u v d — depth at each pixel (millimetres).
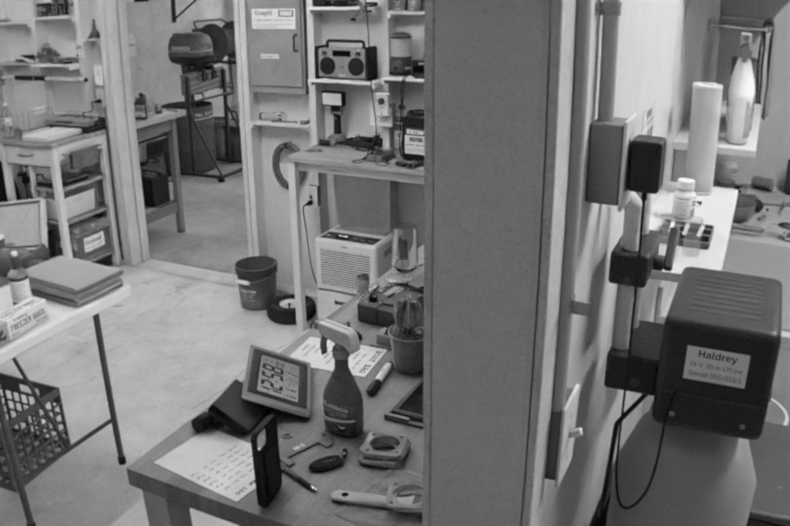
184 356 3786
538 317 854
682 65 1902
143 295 4490
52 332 2385
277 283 4555
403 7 3633
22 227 4499
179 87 7432
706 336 1039
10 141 4404
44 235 4446
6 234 4558
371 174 3623
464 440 947
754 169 3271
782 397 1969
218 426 1561
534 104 779
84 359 3744
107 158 4693
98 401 3375
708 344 1042
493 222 839
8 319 2256
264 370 1673
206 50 6762
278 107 4183
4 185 5045
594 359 1261
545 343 864
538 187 806
